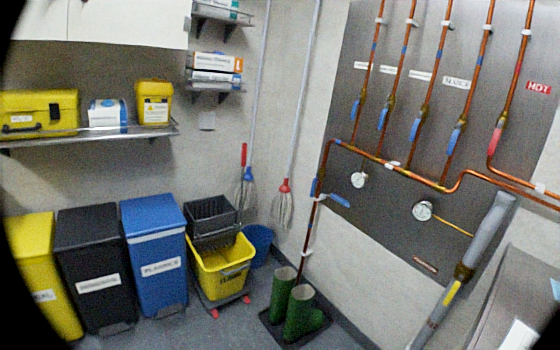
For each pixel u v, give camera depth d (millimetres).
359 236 1113
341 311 1228
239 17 1183
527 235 615
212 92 1231
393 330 988
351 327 1169
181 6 759
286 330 1072
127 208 1006
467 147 745
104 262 825
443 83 787
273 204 1468
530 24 535
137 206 1037
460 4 710
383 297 1026
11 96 566
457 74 749
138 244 903
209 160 1348
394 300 983
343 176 1157
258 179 1627
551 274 510
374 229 1044
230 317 1186
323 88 1216
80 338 841
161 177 1198
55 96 651
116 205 1085
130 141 1047
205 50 1135
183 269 1087
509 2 599
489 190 699
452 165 786
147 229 918
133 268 927
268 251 1571
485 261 708
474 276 734
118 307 912
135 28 695
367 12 984
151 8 703
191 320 1118
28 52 678
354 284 1151
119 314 924
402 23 875
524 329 352
